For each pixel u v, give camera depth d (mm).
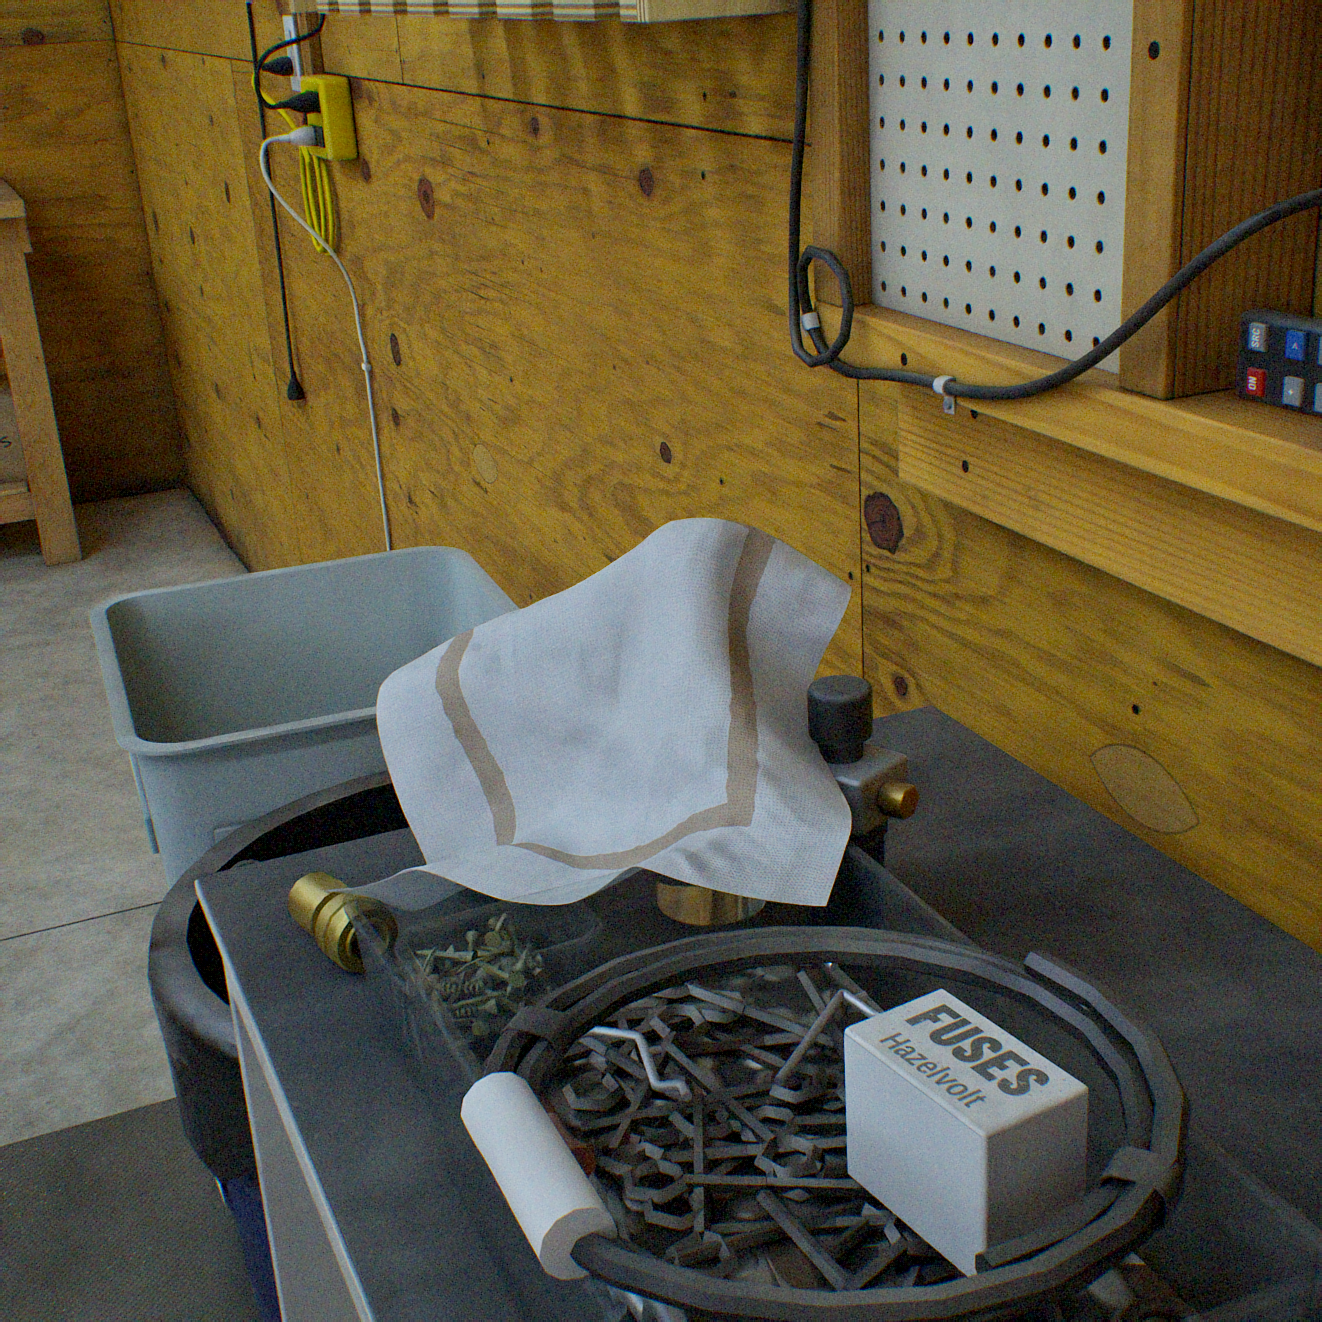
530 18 1305
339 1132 819
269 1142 1065
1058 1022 660
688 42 1535
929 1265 613
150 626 2046
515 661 947
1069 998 665
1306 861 1005
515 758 966
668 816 871
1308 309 915
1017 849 1033
